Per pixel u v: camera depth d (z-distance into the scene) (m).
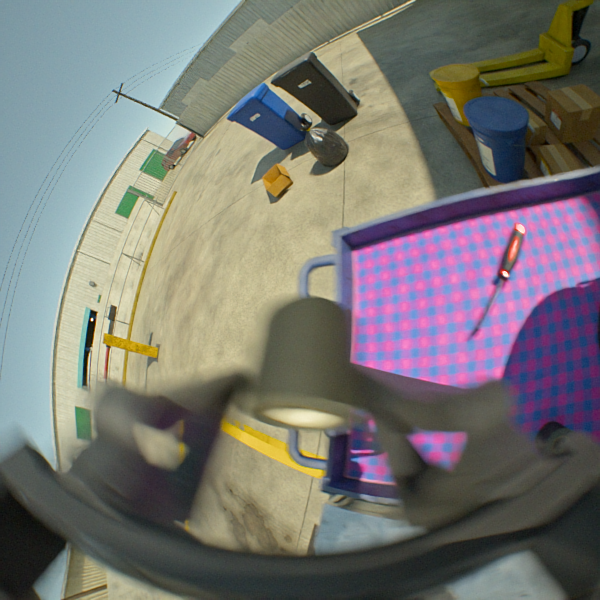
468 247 0.323
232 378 0.091
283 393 0.078
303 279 0.490
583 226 0.142
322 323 0.099
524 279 0.236
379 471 0.312
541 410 0.160
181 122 8.776
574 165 0.323
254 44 4.605
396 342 0.377
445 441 0.261
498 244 0.280
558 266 0.185
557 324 0.176
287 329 0.098
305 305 0.105
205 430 0.074
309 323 0.098
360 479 0.326
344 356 0.093
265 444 1.467
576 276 0.155
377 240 0.457
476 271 0.306
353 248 0.494
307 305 0.105
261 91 1.715
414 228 0.401
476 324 0.288
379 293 0.425
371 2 2.402
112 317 3.060
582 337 0.134
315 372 0.083
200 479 0.055
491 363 0.253
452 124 0.955
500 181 0.720
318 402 0.079
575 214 0.154
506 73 0.611
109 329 2.996
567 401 0.129
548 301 0.195
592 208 0.126
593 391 0.101
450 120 0.967
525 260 0.238
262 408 0.090
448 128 1.098
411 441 0.068
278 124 2.071
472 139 0.850
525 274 0.236
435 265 0.362
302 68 1.280
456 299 0.322
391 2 2.238
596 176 0.100
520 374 0.210
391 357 0.375
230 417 0.085
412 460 0.061
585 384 0.114
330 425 0.100
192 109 8.008
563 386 0.142
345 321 0.107
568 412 0.122
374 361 0.394
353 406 0.082
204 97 7.351
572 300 0.158
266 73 6.263
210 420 0.079
